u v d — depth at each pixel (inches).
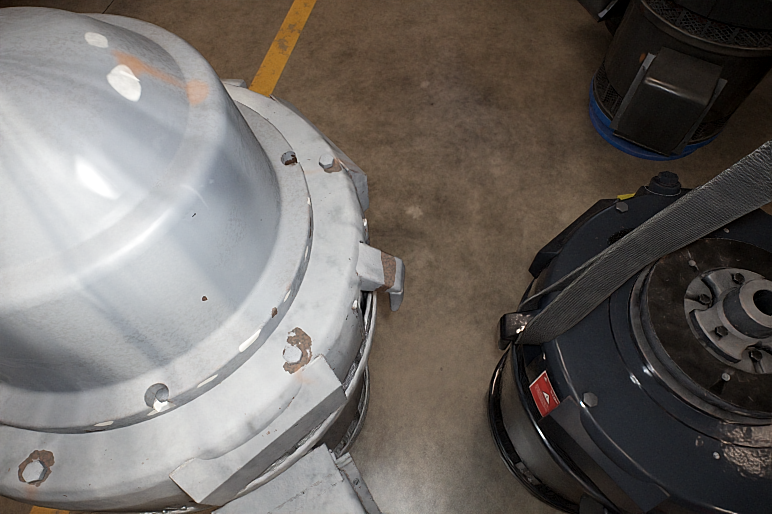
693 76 53.97
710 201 19.36
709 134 67.73
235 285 21.16
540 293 29.06
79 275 15.79
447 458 53.08
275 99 30.36
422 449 53.54
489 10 88.65
